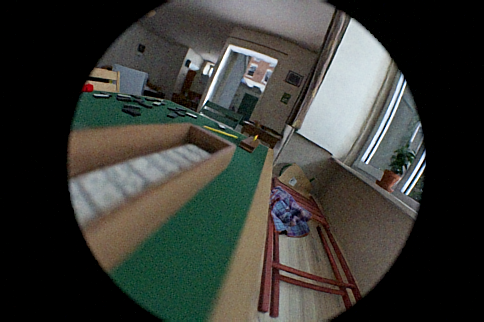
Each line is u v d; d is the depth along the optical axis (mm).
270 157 488
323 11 912
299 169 988
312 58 1884
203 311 52
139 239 67
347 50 654
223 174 220
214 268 82
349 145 944
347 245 550
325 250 489
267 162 409
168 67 4428
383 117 708
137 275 52
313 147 1028
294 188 930
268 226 454
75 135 63
